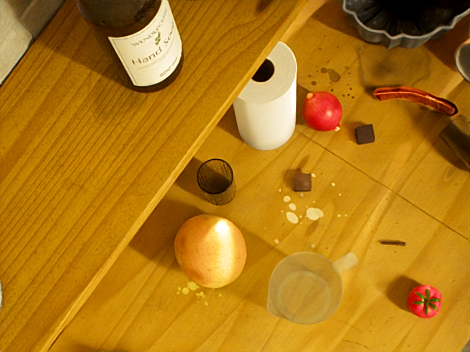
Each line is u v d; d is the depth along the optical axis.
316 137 1.230
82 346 1.252
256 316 1.201
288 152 1.235
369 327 1.163
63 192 0.680
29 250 0.677
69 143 0.687
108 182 0.673
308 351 1.176
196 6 0.684
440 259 1.158
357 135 1.201
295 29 1.269
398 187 1.189
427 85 1.207
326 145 1.224
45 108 0.698
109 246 0.662
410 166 1.191
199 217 1.159
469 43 1.118
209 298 1.222
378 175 1.199
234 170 1.249
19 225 0.683
